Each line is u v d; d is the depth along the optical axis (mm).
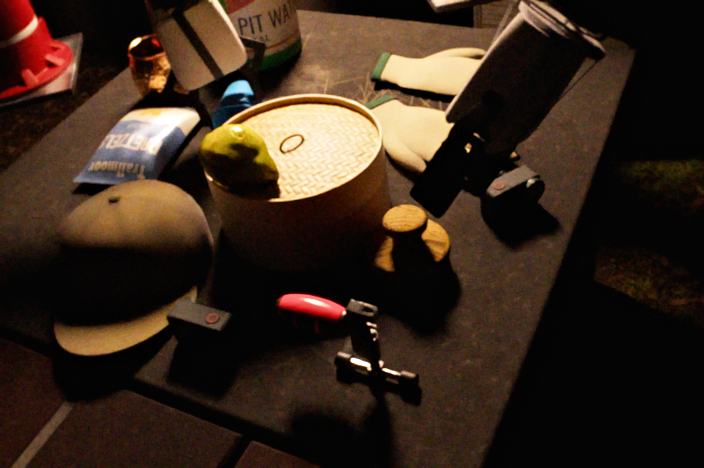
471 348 745
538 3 554
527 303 779
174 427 721
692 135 1695
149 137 1038
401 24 1283
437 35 1238
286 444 699
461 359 736
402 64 1141
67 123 1176
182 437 711
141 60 1109
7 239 970
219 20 984
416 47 1215
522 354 731
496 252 841
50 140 1144
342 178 816
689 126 1684
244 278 859
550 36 504
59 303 853
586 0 485
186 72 1000
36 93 1237
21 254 942
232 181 798
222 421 730
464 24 2330
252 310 820
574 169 934
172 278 827
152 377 765
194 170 1032
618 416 1231
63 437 725
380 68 1133
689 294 1399
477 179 645
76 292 828
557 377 1285
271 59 1202
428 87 1088
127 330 786
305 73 1194
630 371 1295
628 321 1379
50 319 847
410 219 785
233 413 721
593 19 491
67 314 821
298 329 792
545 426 1237
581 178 919
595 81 1079
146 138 1037
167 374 766
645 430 1203
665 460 1157
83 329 791
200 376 759
